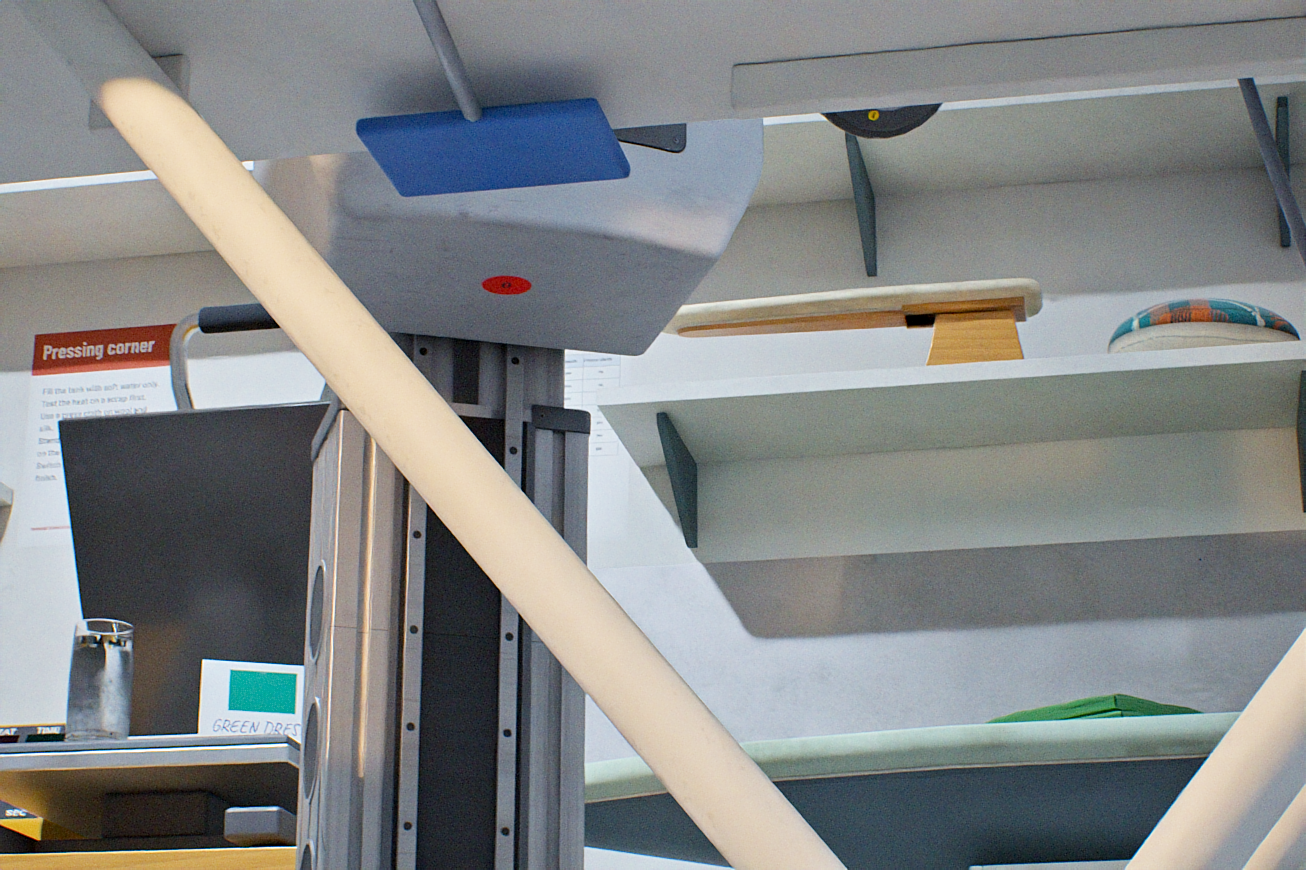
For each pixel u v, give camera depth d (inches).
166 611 117.69
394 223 57.28
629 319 62.73
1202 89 117.48
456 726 61.38
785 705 121.32
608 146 40.97
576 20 39.14
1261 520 119.84
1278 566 118.86
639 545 125.45
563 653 30.75
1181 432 121.67
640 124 42.53
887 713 120.24
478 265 59.54
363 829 59.98
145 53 34.88
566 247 58.55
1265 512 119.92
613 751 122.22
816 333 127.24
